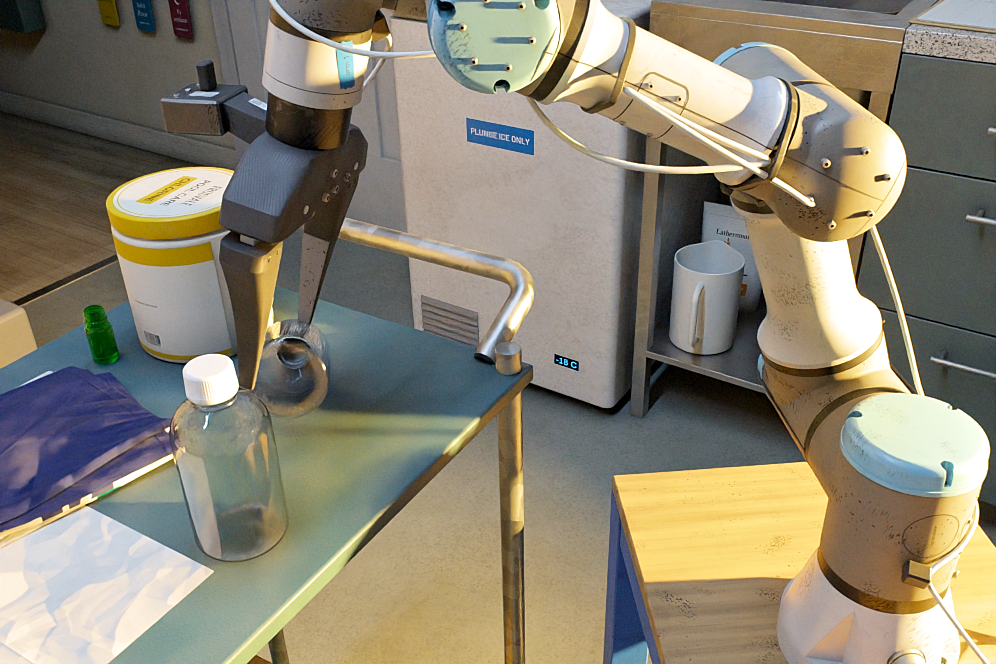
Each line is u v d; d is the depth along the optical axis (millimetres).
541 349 2074
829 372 687
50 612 579
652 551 815
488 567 1699
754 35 1553
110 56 3473
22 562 616
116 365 818
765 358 724
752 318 2084
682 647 727
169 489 676
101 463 677
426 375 794
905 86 1460
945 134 1459
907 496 597
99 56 3509
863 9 1890
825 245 647
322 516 648
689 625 745
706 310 1903
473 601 1631
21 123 3892
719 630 740
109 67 3505
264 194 576
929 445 605
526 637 1562
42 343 2396
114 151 3584
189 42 3201
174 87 3350
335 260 2760
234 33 2896
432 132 1970
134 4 3233
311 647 1554
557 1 464
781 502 865
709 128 503
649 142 1758
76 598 588
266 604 581
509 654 971
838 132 506
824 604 677
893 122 1494
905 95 1466
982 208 1478
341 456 704
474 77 455
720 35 1585
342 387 781
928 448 602
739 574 790
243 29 2867
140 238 761
